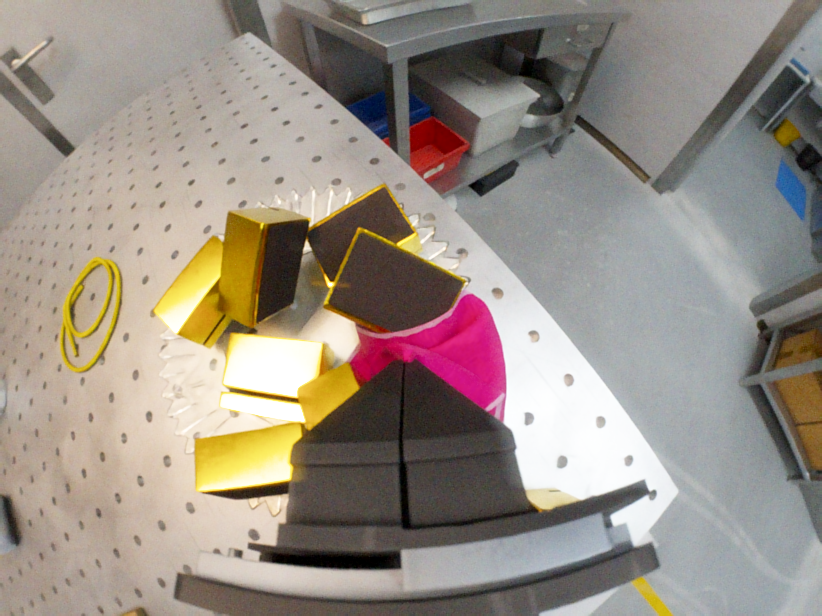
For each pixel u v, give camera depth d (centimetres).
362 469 6.2
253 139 35.7
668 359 103.7
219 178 33.3
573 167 135.9
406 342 21.5
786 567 59.9
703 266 118.9
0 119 27.9
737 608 58.2
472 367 22.3
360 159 33.7
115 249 30.2
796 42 37.8
